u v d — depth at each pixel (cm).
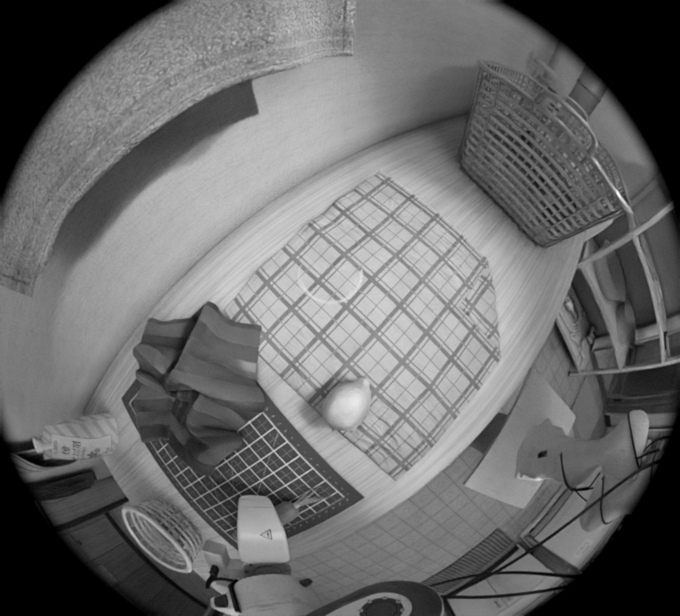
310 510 26.2
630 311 53.5
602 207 13.6
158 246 25.2
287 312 31.9
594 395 100.1
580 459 20.5
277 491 26.9
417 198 35.3
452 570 78.8
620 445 10.9
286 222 34.6
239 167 25.3
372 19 10.1
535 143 17.5
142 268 25.3
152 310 32.4
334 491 26.9
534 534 70.2
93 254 16.2
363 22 10.6
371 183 35.8
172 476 26.6
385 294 32.2
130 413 28.6
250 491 26.7
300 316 31.8
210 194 25.6
